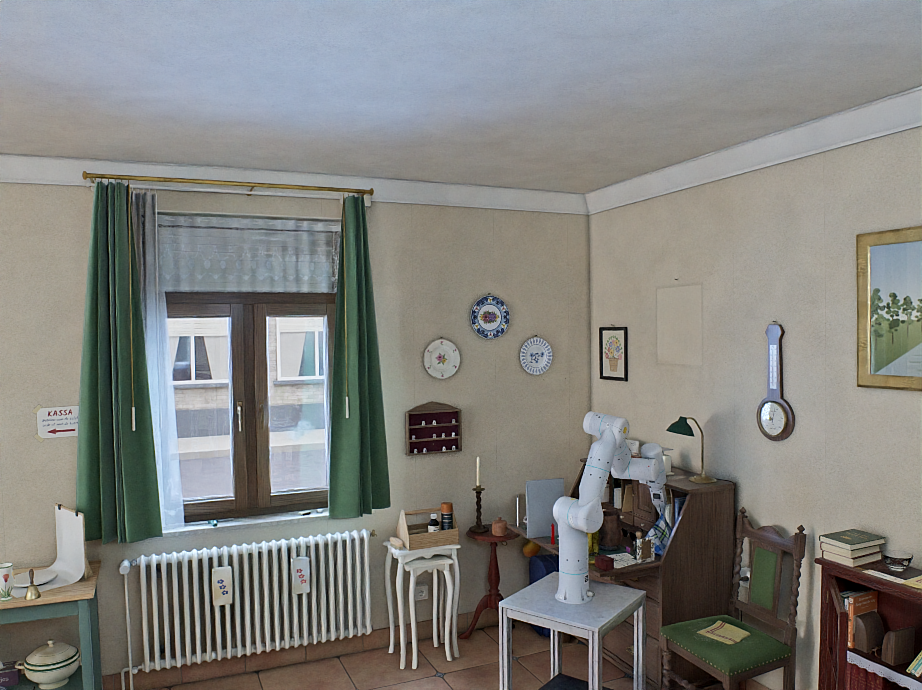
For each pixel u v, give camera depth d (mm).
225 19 1875
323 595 3752
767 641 2977
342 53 2135
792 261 3106
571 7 1844
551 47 2113
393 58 2184
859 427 2813
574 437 4552
